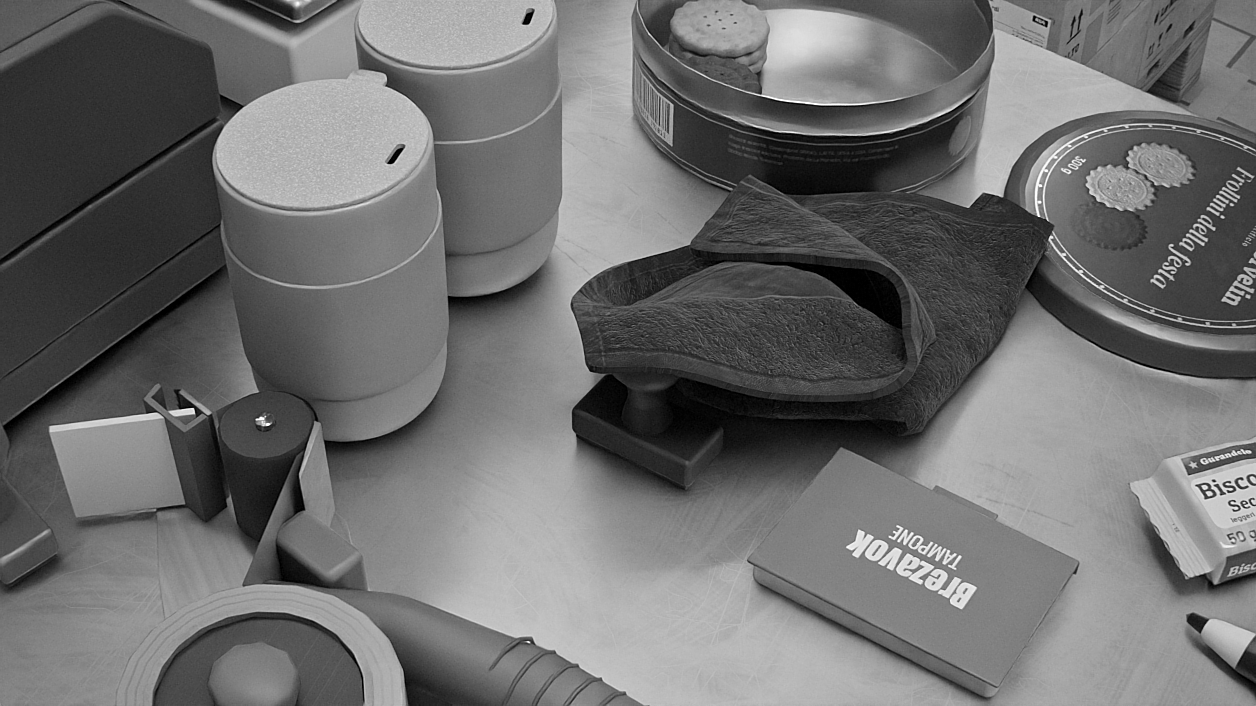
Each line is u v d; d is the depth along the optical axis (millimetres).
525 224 798
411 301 712
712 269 782
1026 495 745
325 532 674
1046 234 823
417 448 763
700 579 712
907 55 981
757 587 709
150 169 768
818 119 844
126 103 736
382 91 716
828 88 956
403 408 748
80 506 722
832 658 684
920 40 991
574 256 855
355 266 684
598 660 683
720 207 818
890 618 680
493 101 744
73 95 708
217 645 621
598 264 851
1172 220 853
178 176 784
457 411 779
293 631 627
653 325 714
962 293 807
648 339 709
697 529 731
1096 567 716
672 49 965
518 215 791
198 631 623
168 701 603
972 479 752
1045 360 805
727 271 772
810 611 701
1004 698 669
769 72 967
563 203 884
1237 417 779
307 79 894
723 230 804
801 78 963
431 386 758
